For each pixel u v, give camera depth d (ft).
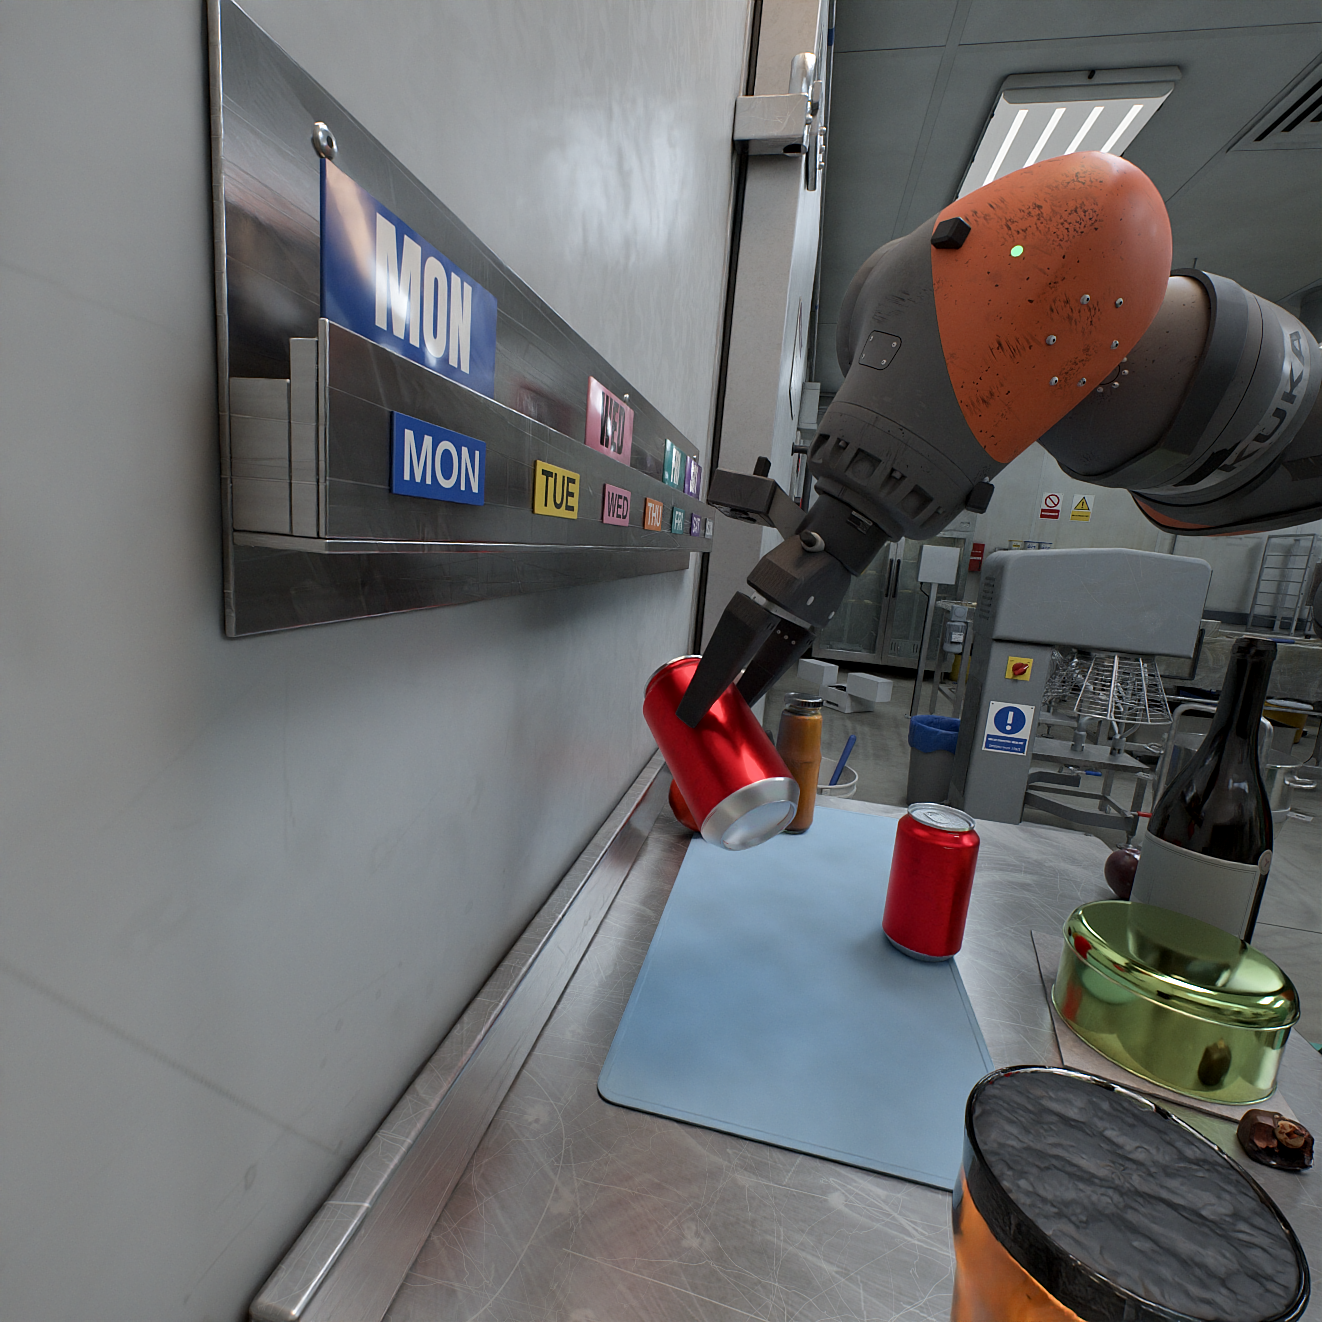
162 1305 0.657
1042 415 1.210
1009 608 8.481
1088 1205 0.671
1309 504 1.814
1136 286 1.120
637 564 2.137
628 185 1.646
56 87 0.450
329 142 0.664
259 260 0.608
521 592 1.270
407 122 0.807
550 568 1.402
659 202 1.937
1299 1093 1.532
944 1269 1.087
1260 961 1.589
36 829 0.493
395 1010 1.025
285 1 0.619
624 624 2.119
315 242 0.671
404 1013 1.053
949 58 7.936
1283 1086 1.550
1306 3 6.809
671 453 2.060
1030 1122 0.765
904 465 1.217
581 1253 1.065
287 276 0.641
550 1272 1.034
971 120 9.024
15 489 0.455
